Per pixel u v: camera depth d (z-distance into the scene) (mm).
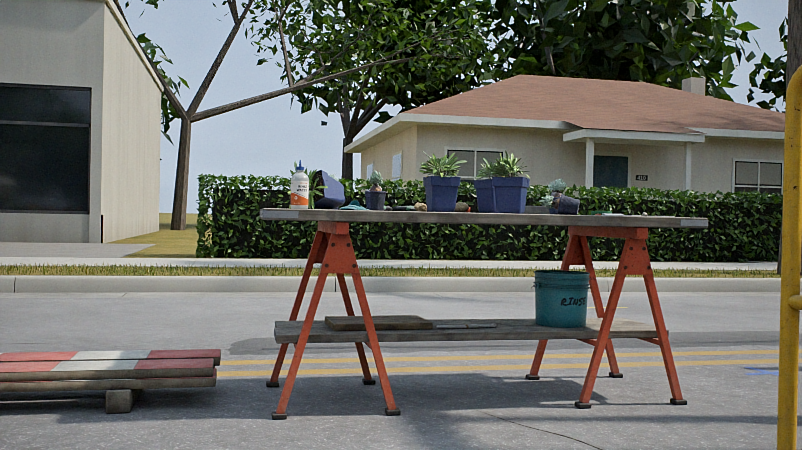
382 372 2965
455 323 3387
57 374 2889
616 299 3171
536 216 3031
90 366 2982
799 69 1727
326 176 3175
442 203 3176
